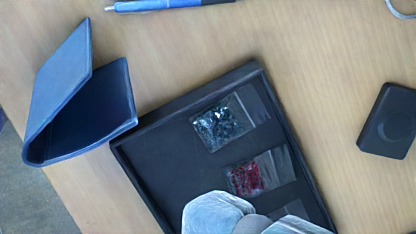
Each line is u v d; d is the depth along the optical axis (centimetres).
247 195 68.2
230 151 65.4
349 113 66.7
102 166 63.6
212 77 61.8
